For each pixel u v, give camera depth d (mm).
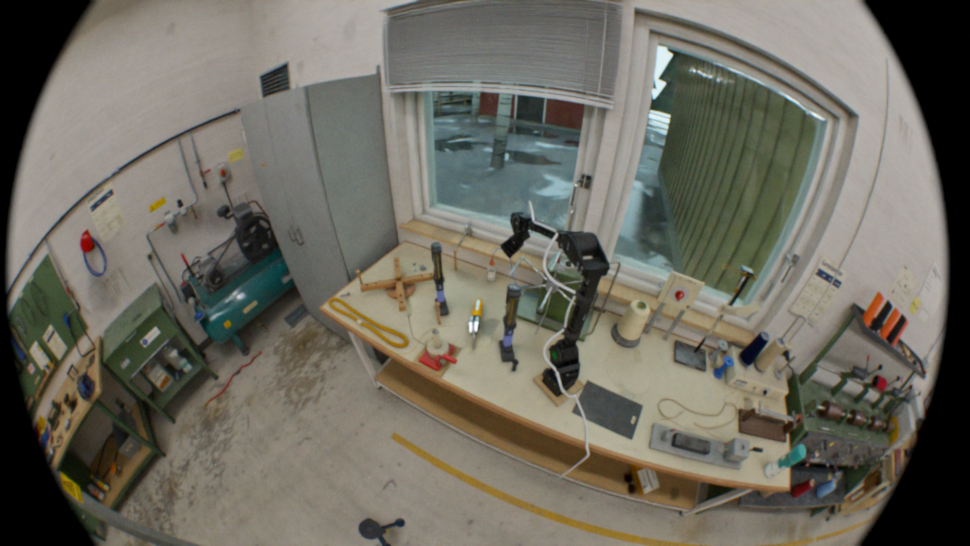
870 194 303
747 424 731
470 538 1128
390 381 1777
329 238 1366
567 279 1088
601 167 993
